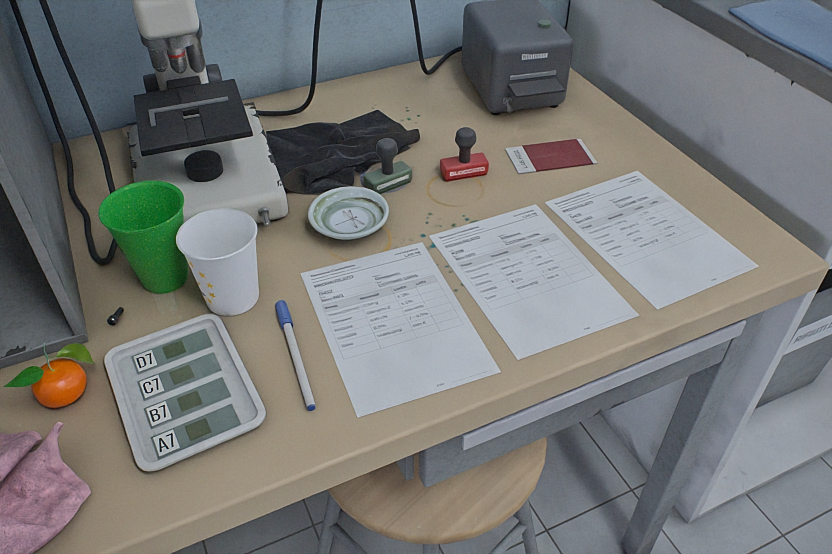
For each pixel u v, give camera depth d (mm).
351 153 960
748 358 1104
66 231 854
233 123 811
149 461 635
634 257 832
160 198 776
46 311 755
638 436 1462
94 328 756
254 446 651
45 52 942
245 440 655
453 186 934
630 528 1298
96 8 935
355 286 799
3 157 592
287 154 985
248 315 769
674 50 1055
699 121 1051
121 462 639
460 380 703
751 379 1112
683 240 853
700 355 895
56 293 690
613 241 852
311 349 734
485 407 690
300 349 734
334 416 674
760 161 971
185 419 668
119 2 942
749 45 929
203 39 1020
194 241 753
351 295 789
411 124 1043
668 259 829
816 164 893
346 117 1058
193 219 743
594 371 739
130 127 1041
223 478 627
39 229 657
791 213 949
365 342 740
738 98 973
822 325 1389
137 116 823
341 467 648
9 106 719
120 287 801
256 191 853
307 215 892
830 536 1373
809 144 893
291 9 1047
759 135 959
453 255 836
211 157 872
